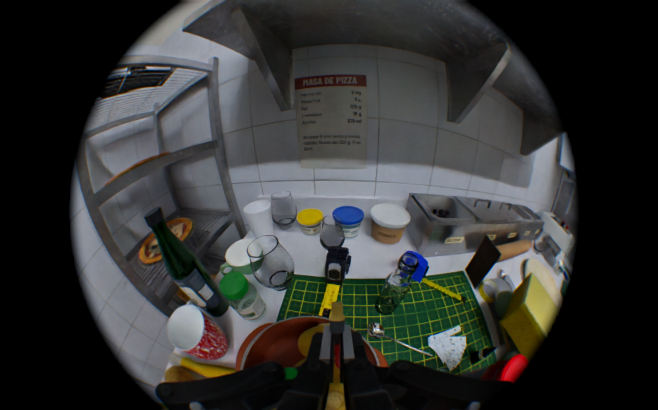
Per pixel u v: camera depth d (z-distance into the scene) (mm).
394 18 112
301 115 397
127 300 215
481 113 270
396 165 441
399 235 384
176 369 65
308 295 286
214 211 595
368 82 324
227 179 505
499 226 263
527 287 74
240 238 703
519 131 216
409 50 230
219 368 116
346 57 288
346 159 453
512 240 275
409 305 241
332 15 133
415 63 257
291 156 470
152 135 406
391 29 155
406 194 484
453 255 335
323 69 317
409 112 349
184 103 366
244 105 388
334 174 485
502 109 216
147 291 159
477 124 297
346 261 278
